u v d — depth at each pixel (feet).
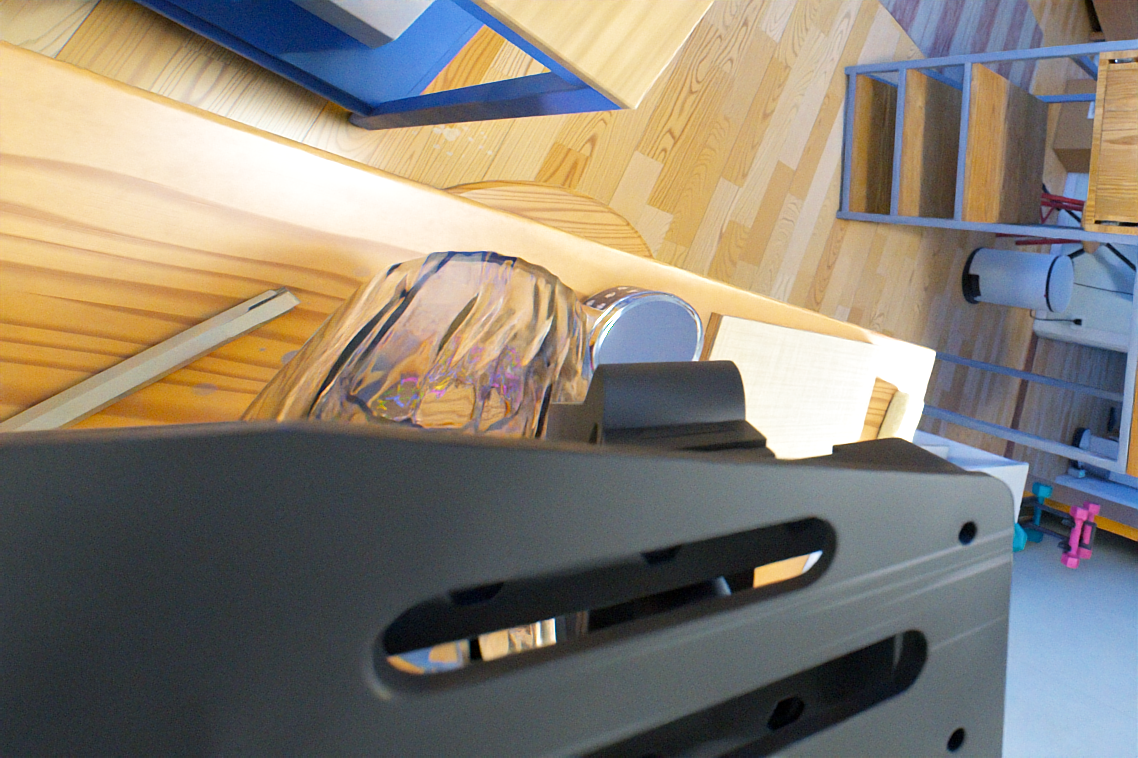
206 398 0.744
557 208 1.891
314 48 1.920
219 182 0.738
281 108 2.137
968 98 4.453
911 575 0.184
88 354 0.649
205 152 0.723
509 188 1.757
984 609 0.203
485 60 2.741
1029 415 10.597
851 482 0.172
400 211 0.922
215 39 1.739
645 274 1.333
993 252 7.740
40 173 0.605
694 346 1.306
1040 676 3.437
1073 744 2.805
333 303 0.858
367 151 2.387
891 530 0.180
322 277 0.843
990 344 8.661
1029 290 7.214
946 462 0.234
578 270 1.195
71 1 1.661
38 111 0.598
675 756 0.175
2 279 0.587
